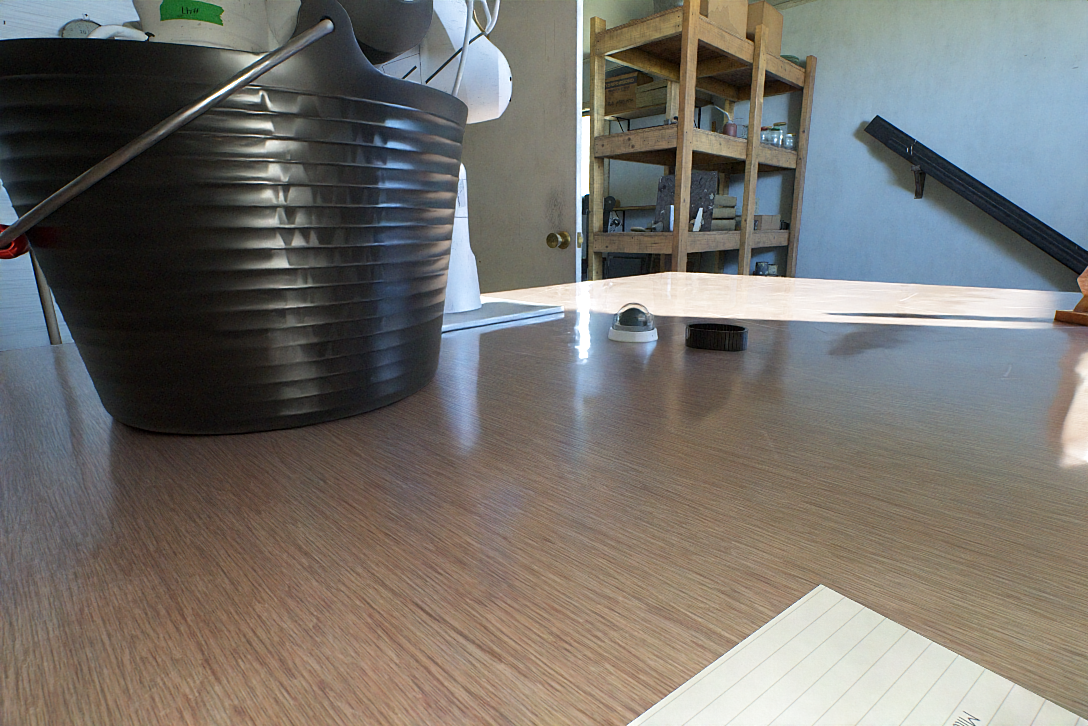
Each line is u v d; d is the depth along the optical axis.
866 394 0.440
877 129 3.444
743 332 0.592
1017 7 2.971
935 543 0.233
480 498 0.277
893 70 3.401
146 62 0.272
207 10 0.382
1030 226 2.990
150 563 0.226
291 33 0.423
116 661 0.174
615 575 0.214
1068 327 0.711
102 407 0.428
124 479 0.303
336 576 0.216
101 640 0.183
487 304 0.917
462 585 0.209
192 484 0.296
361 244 0.351
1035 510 0.259
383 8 0.390
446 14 0.728
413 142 0.360
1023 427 0.365
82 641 0.183
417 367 0.430
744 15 3.014
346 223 0.339
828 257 3.851
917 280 3.511
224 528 0.252
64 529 0.252
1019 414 0.390
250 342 0.337
